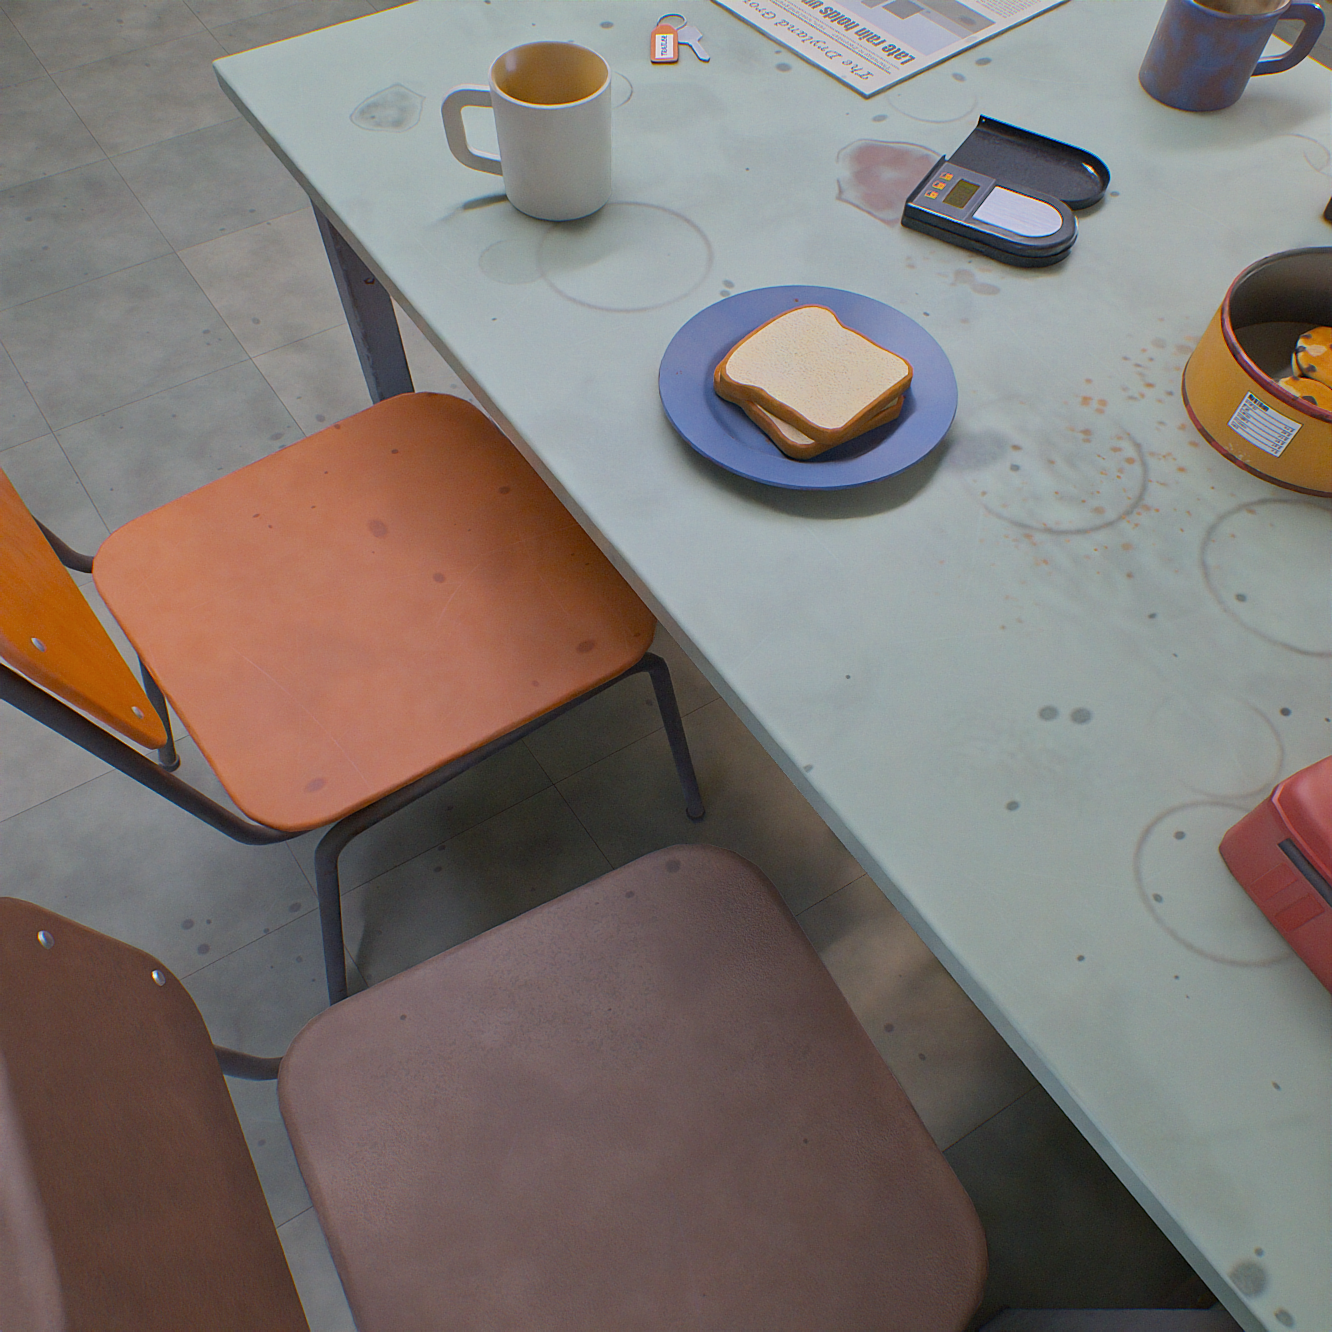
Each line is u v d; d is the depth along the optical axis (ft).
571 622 3.349
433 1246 2.508
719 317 2.584
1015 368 2.603
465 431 3.716
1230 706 2.162
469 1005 2.776
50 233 6.315
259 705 3.182
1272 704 2.167
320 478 3.601
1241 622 2.261
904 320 2.584
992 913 1.942
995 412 2.532
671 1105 2.670
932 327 2.665
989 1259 3.837
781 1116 2.664
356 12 7.478
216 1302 1.680
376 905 4.409
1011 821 2.030
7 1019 1.567
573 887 4.466
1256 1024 1.858
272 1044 4.135
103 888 4.416
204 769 4.684
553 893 4.451
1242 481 2.448
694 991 2.807
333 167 2.907
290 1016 4.187
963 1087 4.119
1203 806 2.055
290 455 3.646
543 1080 2.691
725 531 2.345
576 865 4.512
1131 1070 1.816
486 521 3.530
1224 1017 1.862
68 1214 1.467
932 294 2.722
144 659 3.253
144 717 2.379
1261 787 2.077
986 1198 3.933
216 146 6.737
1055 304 2.715
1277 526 2.387
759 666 2.181
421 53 3.167
